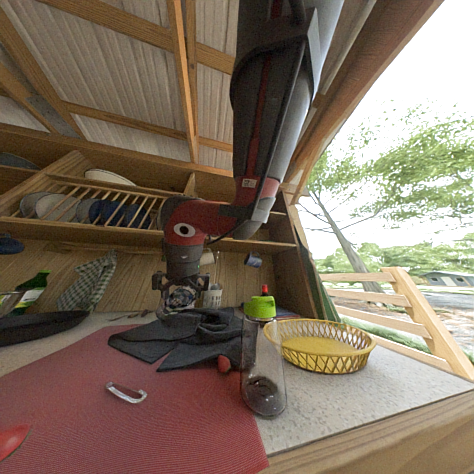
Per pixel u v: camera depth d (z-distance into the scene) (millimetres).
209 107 1130
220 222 180
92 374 195
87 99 1056
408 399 165
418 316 1186
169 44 845
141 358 232
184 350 259
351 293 1742
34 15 762
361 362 219
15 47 788
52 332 313
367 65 786
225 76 986
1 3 730
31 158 678
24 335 279
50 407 146
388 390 178
